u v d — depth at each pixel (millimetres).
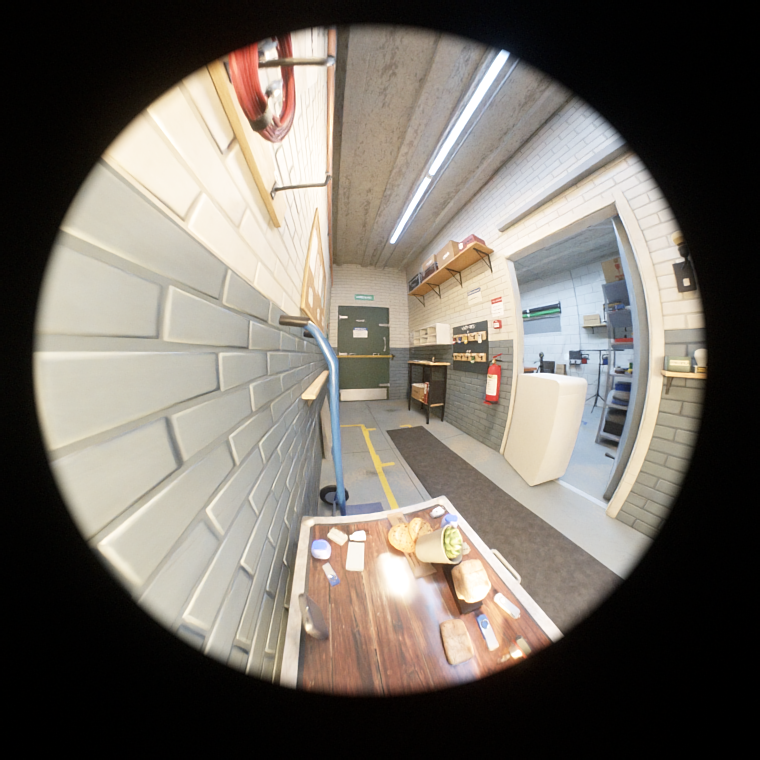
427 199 1517
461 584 106
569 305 2039
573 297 1900
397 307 3780
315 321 1313
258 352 368
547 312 2619
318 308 1401
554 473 625
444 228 2035
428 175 1061
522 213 749
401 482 1125
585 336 1740
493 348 1502
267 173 181
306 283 819
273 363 466
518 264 2487
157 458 68
